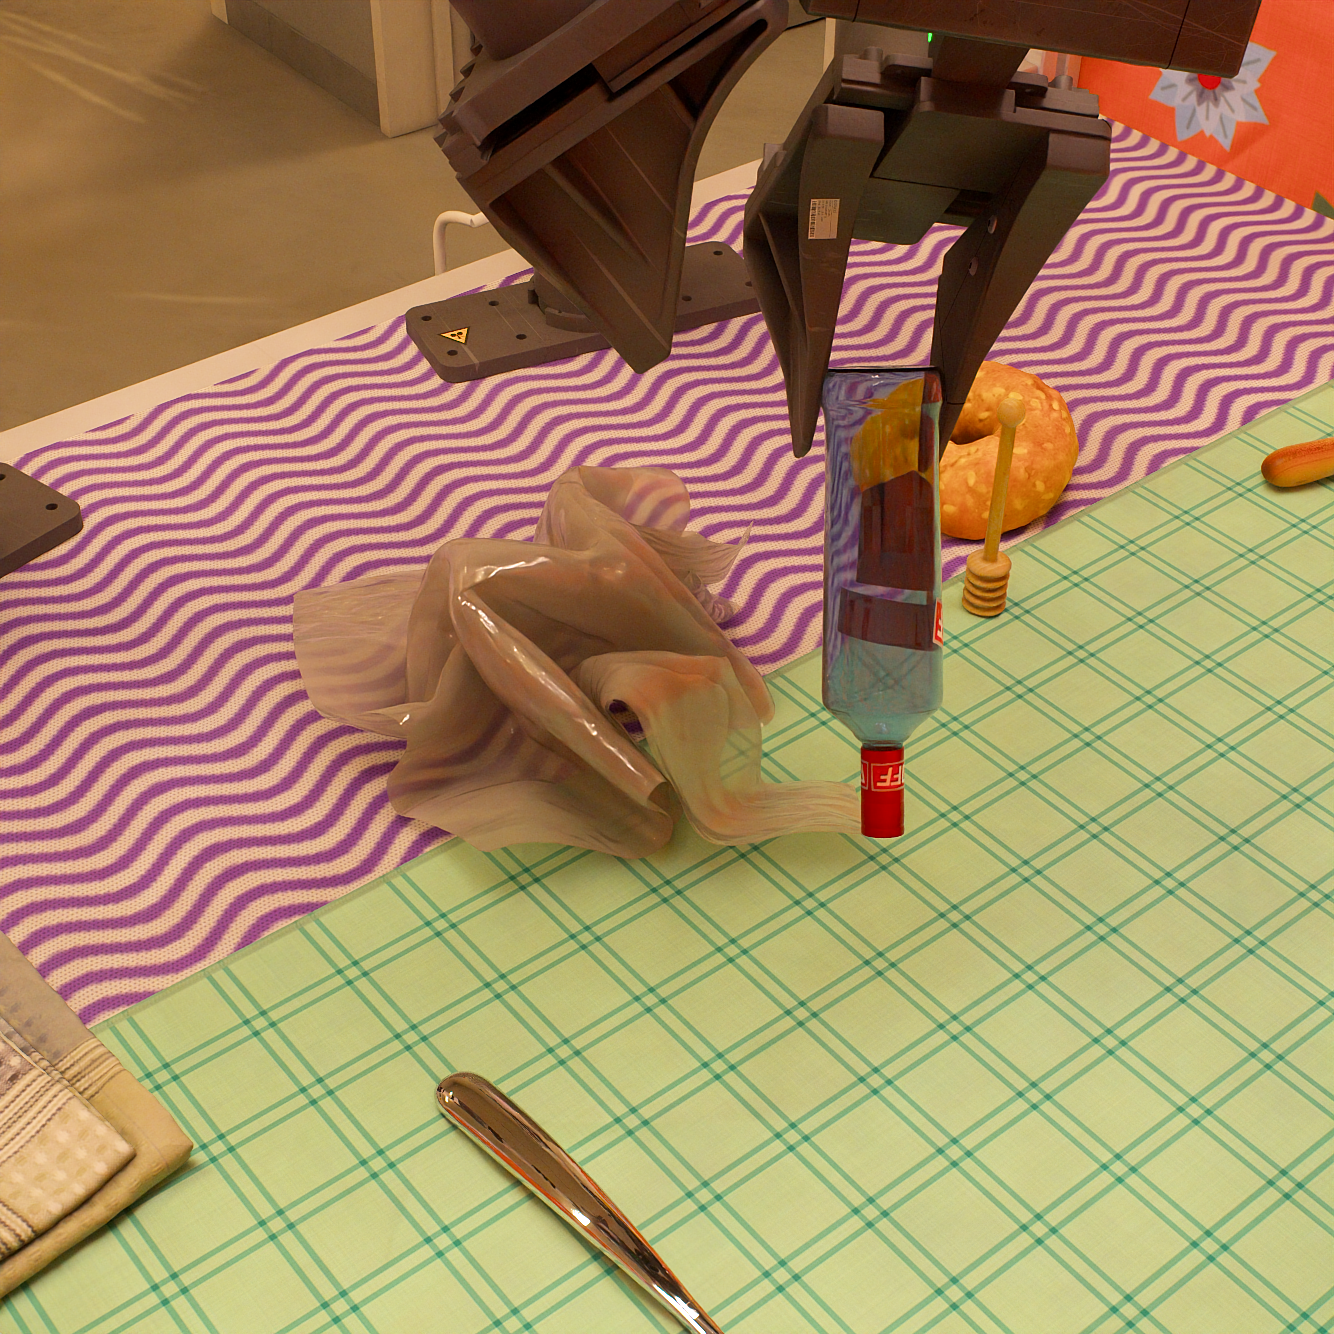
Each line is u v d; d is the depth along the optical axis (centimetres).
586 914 80.3
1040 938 79.6
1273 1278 68.0
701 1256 68.4
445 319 113.4
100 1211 68.3
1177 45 56.1
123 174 324.8
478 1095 72.1
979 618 94.9
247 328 288.7
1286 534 100.3
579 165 58.3
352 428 106.8
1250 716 89.8
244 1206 69.7
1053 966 78.5
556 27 54.7
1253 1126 72.7
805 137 61.3
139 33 367.3
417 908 80.5
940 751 87.8
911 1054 75.1
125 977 77.7
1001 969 78.3
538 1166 69.5
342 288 297.6
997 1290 67.5
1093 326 115.6
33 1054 72.6
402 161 329.2
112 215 314.2
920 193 66.1
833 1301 67.1
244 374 110.8
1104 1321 66.6
